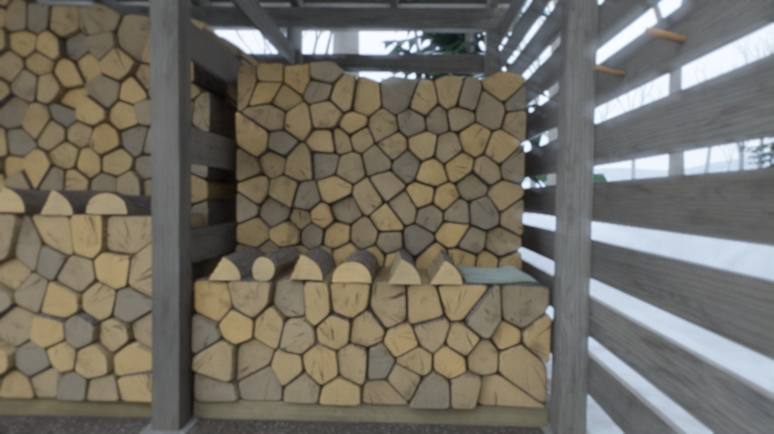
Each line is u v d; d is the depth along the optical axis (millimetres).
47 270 1735
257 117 2128
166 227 1646
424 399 1703
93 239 1726
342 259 2118
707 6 1006
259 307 1707
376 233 2147
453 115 2094
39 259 1735
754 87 865
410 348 1705
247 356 1749
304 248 2149
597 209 1567
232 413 1766
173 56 1625
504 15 3212
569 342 1624
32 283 1742
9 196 1709
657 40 1205
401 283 1686
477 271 1962
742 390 884
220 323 1723
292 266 2073
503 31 3237
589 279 1614
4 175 2172
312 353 1716
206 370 1719
